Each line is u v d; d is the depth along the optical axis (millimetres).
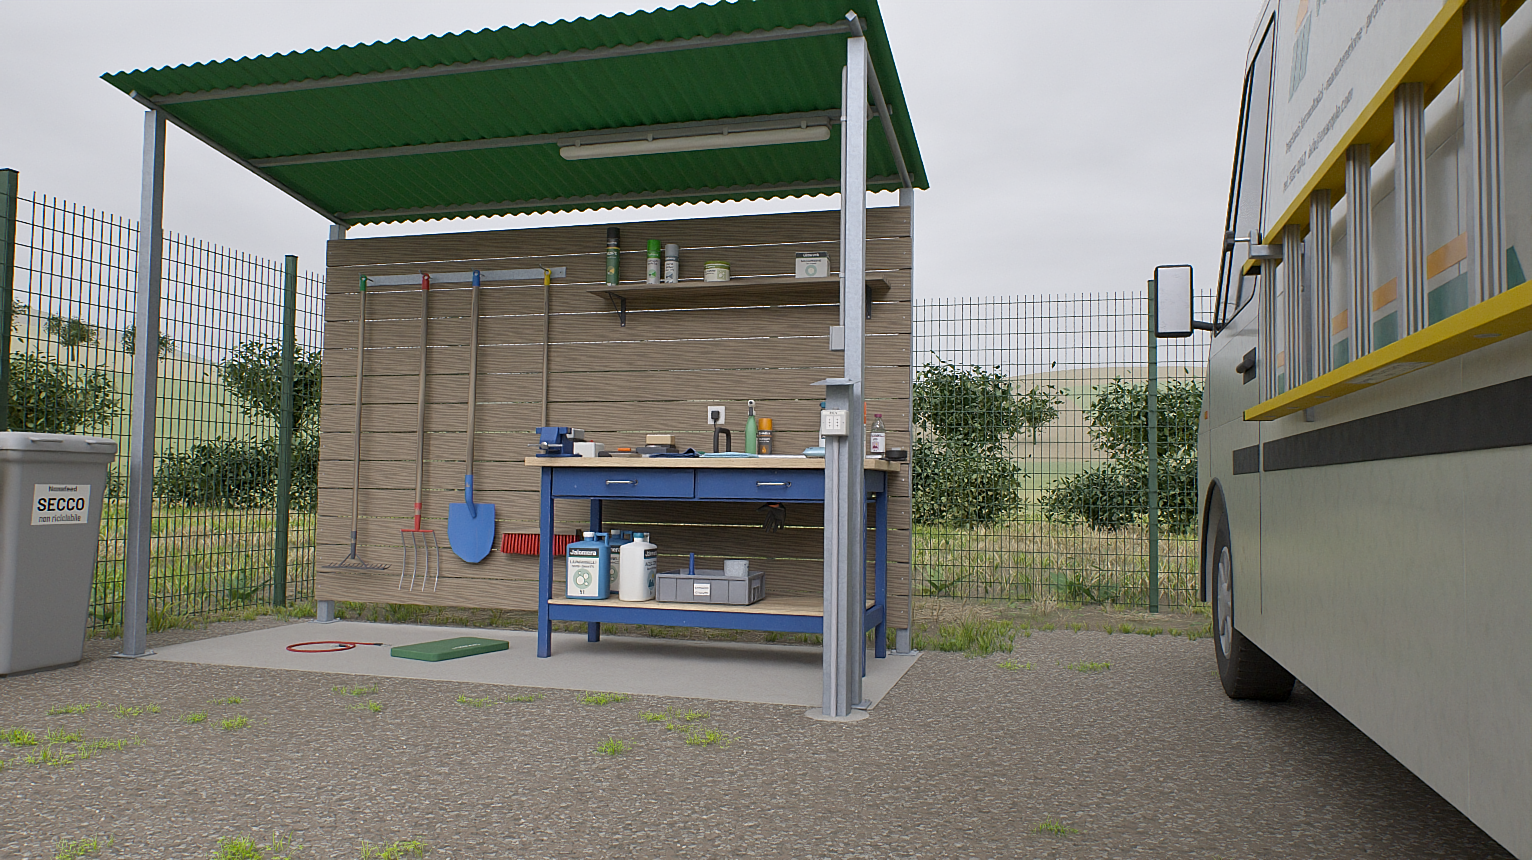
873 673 4288
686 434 5091
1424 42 1359
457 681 4017
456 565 5393
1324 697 2286
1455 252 1509
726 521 5015
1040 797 2595
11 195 4635
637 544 4576
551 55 4073
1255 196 3888
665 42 3946
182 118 4758
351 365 5620
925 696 3844
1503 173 1237
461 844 2203
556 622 5789
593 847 2195
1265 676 3668
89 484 4237
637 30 3886
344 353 5636
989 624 5886
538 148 4862
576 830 2302
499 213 5601
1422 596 1653
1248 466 3229
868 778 2745
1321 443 2276
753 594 4534
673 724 3339
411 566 5463
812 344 4944
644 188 5232
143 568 4505
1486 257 1238
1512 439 1297
